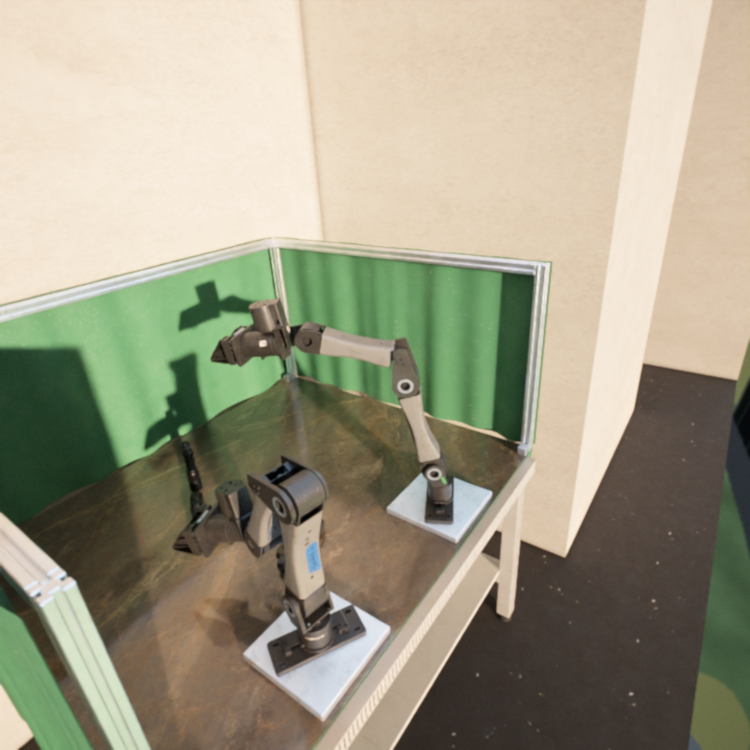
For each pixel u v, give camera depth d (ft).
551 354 5.962
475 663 5.748
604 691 5.385
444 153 5.763
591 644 5.877
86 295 4.496
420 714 5.280
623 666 5.619
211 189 5.636
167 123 5.064
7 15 3.857
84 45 4.322
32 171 4.205
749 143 9.672
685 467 8.721
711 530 7.373
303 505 2.603
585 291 5.450
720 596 39.523
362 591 3.682
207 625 3.495
